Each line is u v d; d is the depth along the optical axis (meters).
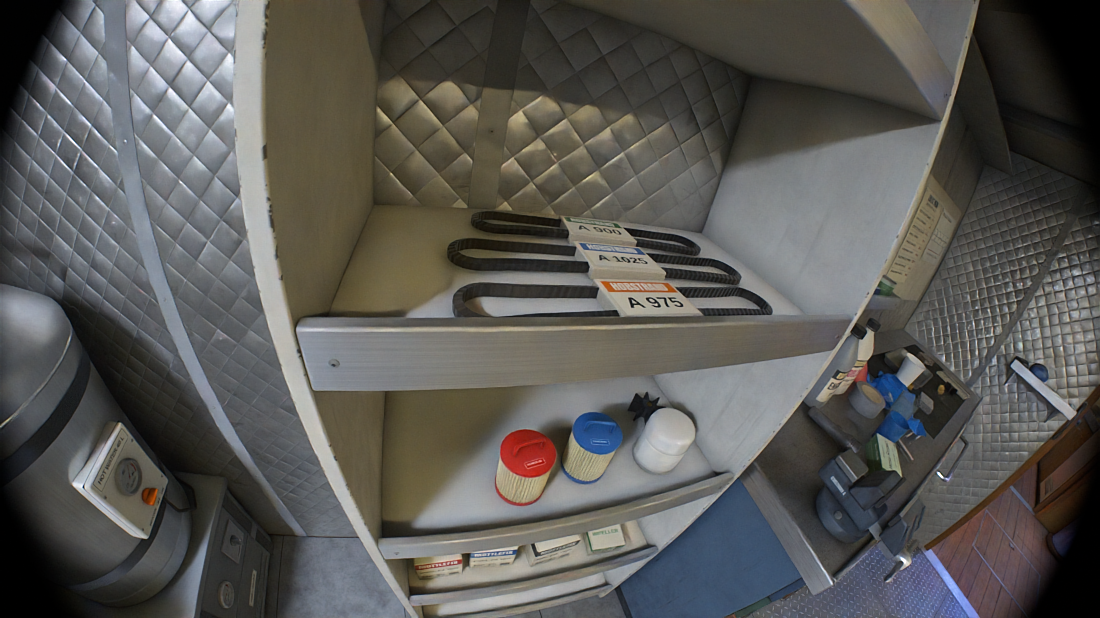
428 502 0.489
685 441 0.564
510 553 0.668
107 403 0.369
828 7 0.168
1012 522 1.156
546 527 0.457
